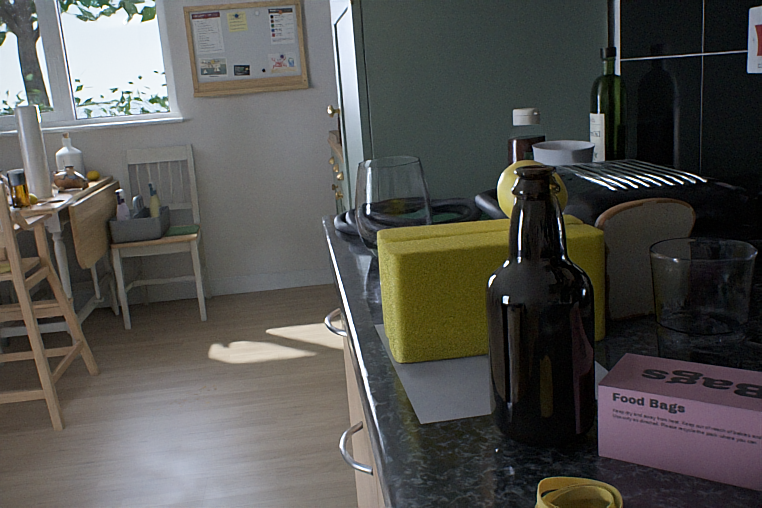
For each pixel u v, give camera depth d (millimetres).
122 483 2330
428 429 547
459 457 504
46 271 2990
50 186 3407
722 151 1133
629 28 1396
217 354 3397
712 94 1144
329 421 2642
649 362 509
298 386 2968
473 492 461
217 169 4220
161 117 4205
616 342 685
